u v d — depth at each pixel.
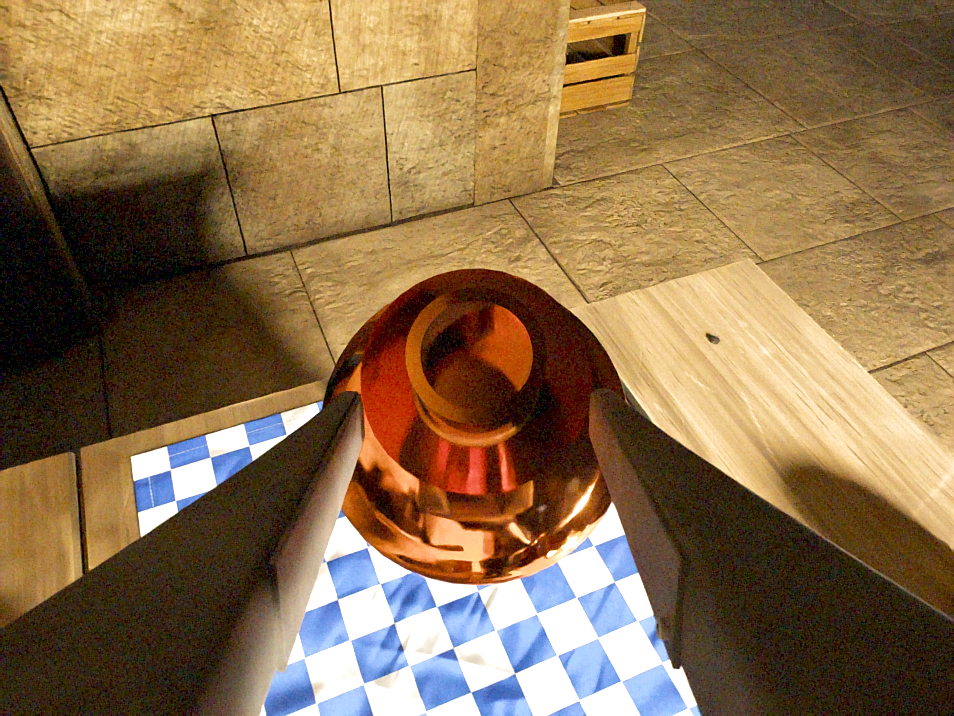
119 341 1.716
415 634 0.385
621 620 0.393
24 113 1.497
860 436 0.481
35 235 1.505
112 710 0.072
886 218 2.110
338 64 1.691
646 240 2.016
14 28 1.391
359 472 0.236
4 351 1.609
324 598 0.398
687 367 0.520
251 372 1.659
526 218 2.077
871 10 3.134
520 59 1.853
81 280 1.726
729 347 0.535
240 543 0.105
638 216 2.091
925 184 2.233
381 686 0.367
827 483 0.456
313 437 0.148
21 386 1.618
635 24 2.321
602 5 2.348
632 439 0.145
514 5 1.750
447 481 0.171
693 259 1.964
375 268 1.913
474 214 2.081
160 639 0.083
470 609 0.395
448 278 0.182
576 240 2.010
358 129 1.810
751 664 0.080
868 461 0.468
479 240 2.001
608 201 2.138
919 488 0.455
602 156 2.303
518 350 0.175
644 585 0.123
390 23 1.665
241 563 0.100
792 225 2.077
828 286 1.901
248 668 0.092
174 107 1.606
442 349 0.181
